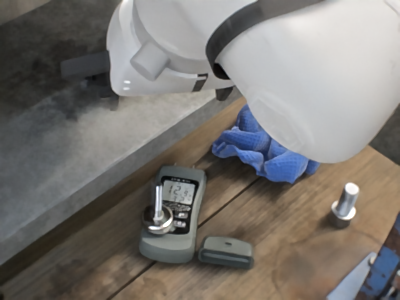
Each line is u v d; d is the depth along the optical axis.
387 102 0.276
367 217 0.858
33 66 0.635
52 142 0.572
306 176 0.898
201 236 0.823
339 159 0.288
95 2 0.708
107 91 0.500
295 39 0.264
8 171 0.547
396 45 0.271
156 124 0.594
